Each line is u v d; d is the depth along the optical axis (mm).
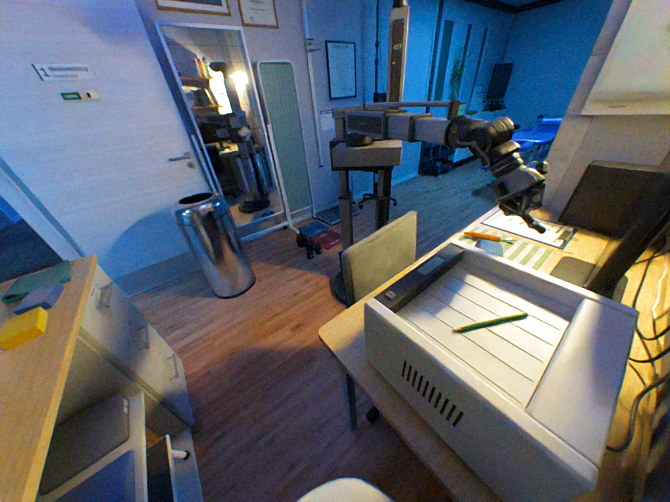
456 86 3616
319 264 2137
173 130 1673
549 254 867
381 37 2603
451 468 401
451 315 461
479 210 2799
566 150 1062
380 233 800
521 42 4025
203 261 1632
